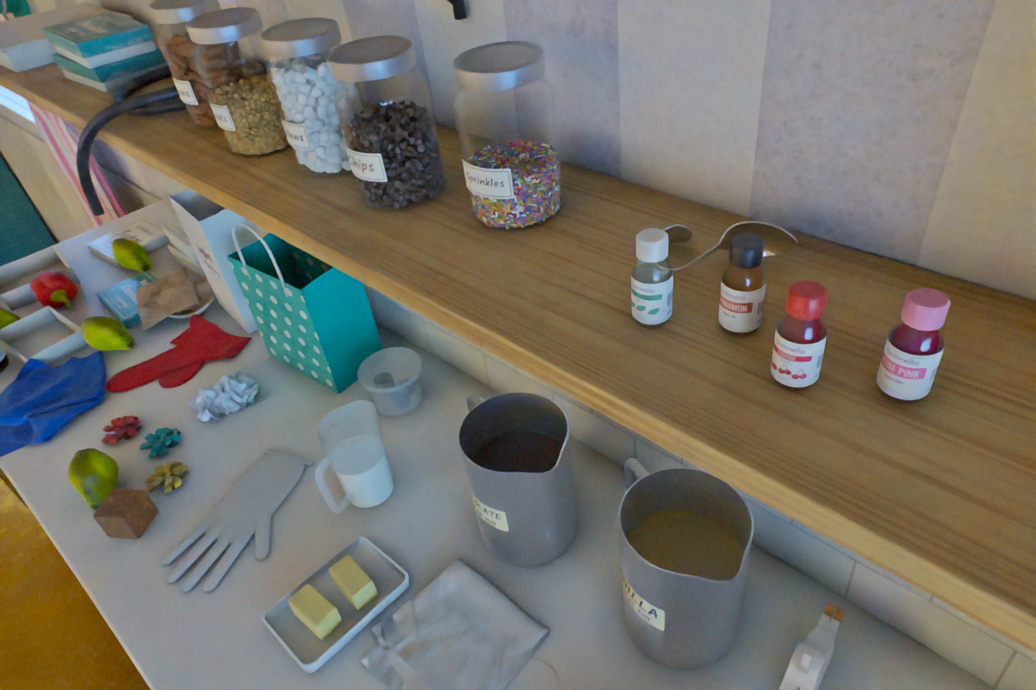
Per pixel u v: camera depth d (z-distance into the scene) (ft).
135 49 3.908
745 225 2.018
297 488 3.619
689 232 2.124
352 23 3.179
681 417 1.629
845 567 2.762
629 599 2.641
